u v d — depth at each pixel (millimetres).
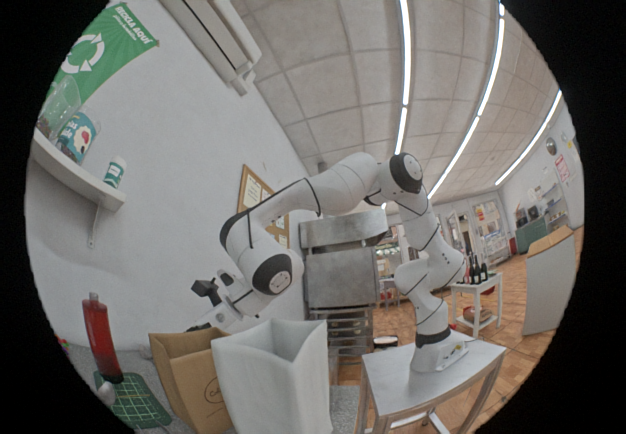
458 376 118
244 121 970
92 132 108
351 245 1655
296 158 2028
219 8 337
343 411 120
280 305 1000
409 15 456
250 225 310
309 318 1449
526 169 1507
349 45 843
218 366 78
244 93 921
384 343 1242
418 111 1378
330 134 1806
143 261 300
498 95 679
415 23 503
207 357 125
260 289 261
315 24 691
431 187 3090
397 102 1319
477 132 1393
